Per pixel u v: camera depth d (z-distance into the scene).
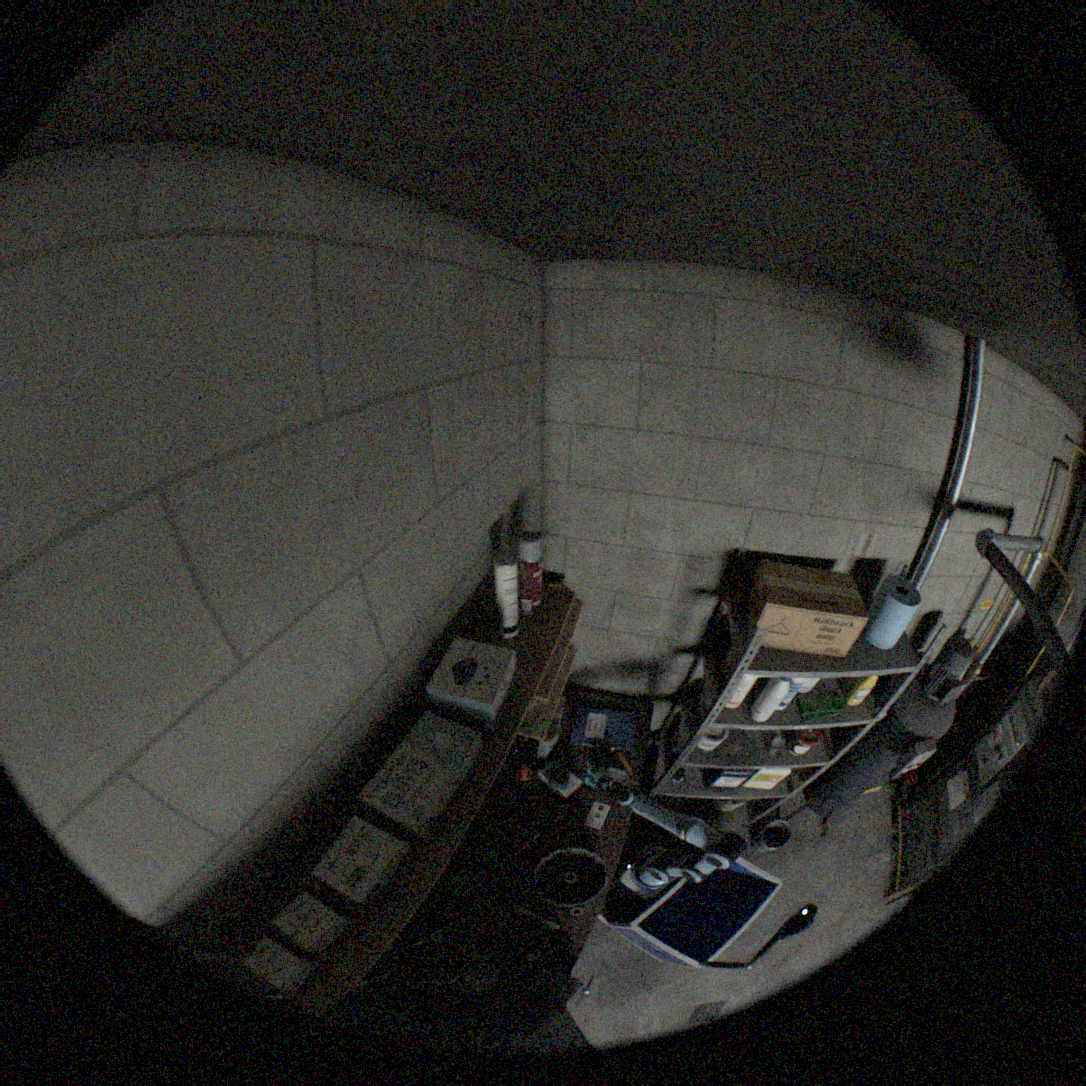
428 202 0.501
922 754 0.409
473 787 0.499
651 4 0.074
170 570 0.234
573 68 0.166
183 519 0.250
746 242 0.593
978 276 0.169
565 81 0.186
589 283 1.053
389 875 0.300
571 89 0.198
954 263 0.202
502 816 1.012
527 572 0.910
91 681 0.125
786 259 0.634
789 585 0.926
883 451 0.821
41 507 0.107
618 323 1.067
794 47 0.061
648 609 1.383
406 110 0.222
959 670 0.478
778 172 0.262
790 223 0.411
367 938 0.169
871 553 0.929
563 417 1.246
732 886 0.684
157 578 0.219
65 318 0.108
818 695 0.917
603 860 0.786
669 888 0.702
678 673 1.443
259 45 0.074
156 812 0.123
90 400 0.150
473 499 0.839
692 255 0.816
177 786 0.170
